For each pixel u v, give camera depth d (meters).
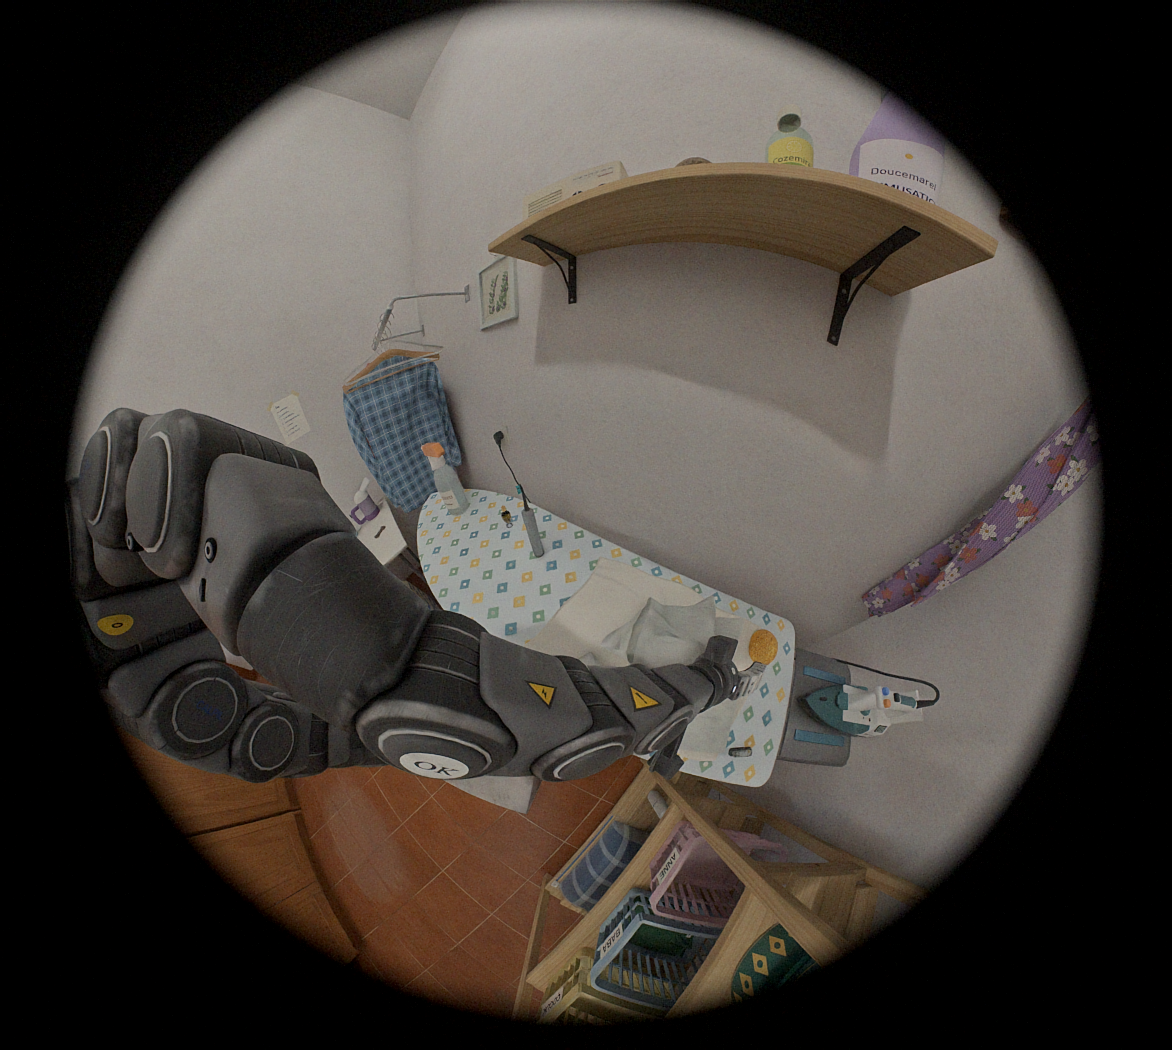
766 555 0.412
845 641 0.247
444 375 0.739
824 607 0.323
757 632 0.251
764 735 0.114
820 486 0.242
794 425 0.232
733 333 0.209
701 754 0.126
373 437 0.517
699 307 0.210
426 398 0.670
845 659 0.207
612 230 0.129
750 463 0.335
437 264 0.307
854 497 0.186
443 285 0.380
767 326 0.163
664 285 0.210
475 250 0.249
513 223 0.170
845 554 0.237
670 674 0.098
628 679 0.081
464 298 0.401
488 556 0.422
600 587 0.375
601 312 0.307
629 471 0.540
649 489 0.537
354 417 0.410
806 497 0.276
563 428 0.575
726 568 0.522
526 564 0.412
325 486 0.504
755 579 0.471
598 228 0.126
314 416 0.346
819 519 0.269
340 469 0.567
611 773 0.429
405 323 0.523
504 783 0.147
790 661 0.198
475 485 1.246
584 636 0.304
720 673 0.109
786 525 0.338
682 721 0.059
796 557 0.349
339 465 0.556
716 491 0.423
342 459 0.563
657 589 0.367
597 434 0.525
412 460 0.746
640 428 0.448
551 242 0.163
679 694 0.081
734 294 0.158
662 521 0.574
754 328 0.180
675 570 0.661
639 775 0.373
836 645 0.279
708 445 0.376
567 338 0.386
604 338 0.348
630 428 0.462
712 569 0.559
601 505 0.682
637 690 0.071
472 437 0.911
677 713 0.060
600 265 0.224
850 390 0.117
